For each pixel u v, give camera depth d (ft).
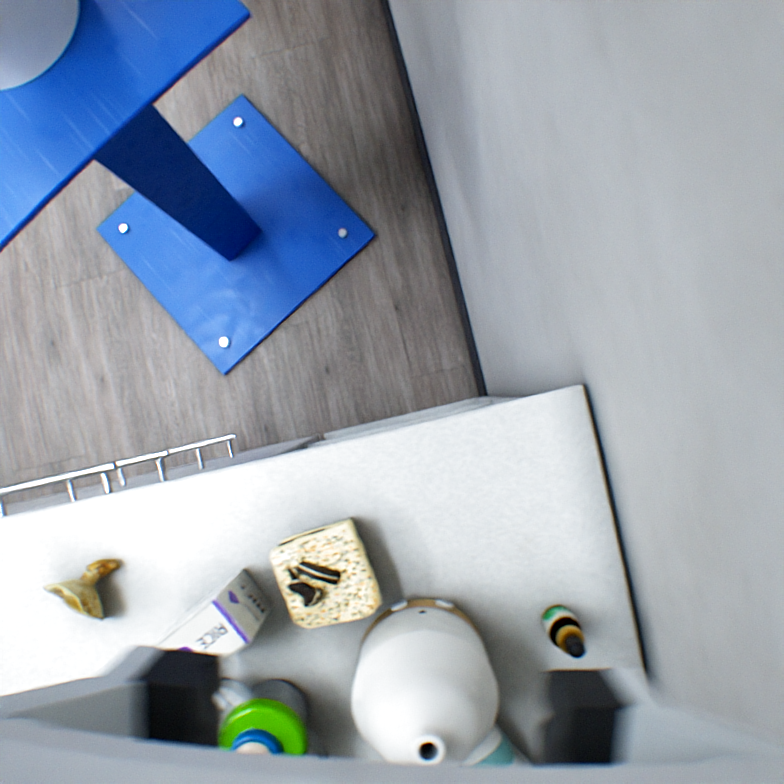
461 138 3.199
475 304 4.152
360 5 5.075
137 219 5.035
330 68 5.067
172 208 3.625
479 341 4.381
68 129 2.002
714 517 1.302
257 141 5.025
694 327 1.213
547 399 2.024
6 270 5.096
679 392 1.352
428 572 2.020
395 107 5.045
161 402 5.034
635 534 1.878
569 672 0.336
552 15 1.522
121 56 2.003
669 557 1.624
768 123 0.826
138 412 5.037
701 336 1.192
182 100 5.092
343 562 1.897
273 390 5.013
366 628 2.020
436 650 1.647
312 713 2.018
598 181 1.528
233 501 2.041
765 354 0.982
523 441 2.023
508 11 1.866
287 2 5.091
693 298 1.189
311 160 5.051
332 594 1.887
